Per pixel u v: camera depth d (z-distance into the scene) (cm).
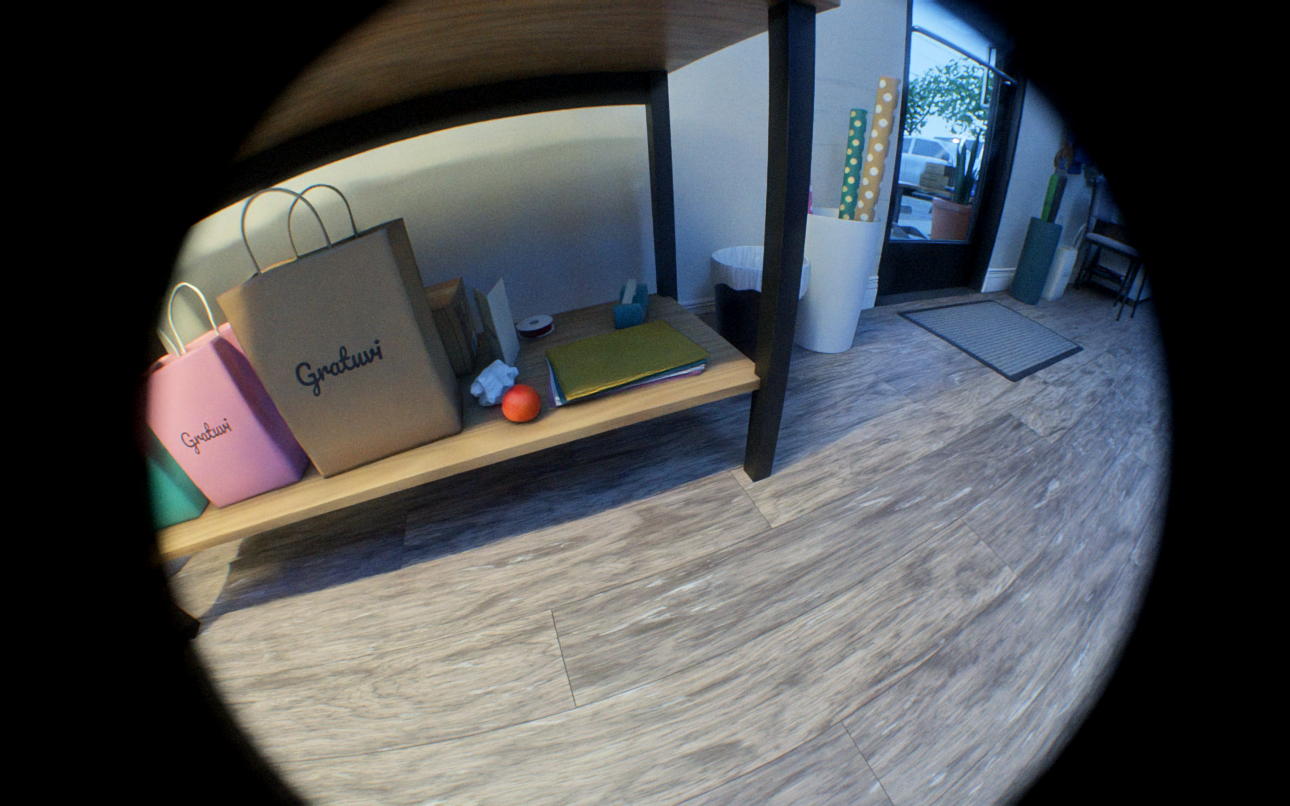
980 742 32.3
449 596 55.6
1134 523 50.6
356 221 65.8
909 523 61.3
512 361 67.8
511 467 79.1
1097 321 142.8
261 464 41.9
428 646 48.7
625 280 100.4
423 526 67.1
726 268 83.3
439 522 67.8
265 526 40.5
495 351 67.3
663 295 90.1
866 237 85.9
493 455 49.8
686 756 37.7
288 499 43.4
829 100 84.6
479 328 93.0
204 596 49.7
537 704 43.1
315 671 43.0
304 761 32.1
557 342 74.2
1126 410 80.6
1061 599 44.0
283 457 43.3
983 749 31.5
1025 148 115.0
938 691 39.0
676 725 40.8
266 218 55.2
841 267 91.6
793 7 26.3
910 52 84.2
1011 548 53.6
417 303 47.6
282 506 42.3
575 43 38.9
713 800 33.4
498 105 54.5
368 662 45.6
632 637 50.5
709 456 78.5
